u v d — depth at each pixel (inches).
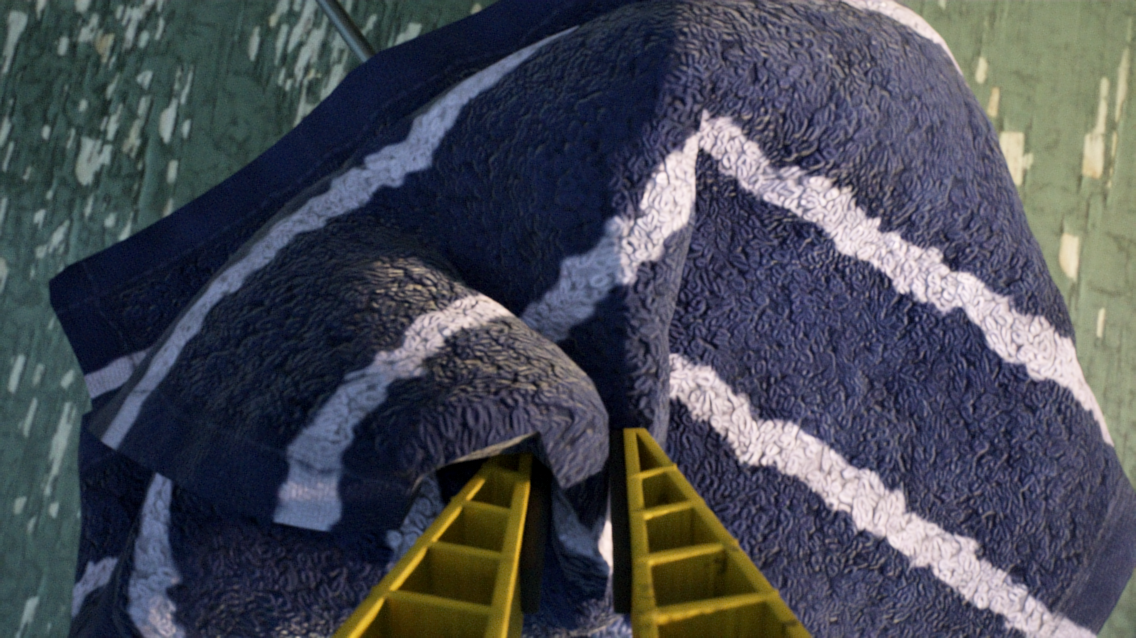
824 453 5.64
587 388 4.54
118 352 6.28
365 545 4.86
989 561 6.04
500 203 5.24
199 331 5.03
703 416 5.45
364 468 4.07
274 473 4.19
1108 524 6.27
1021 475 6.00
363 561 4.85
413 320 4.66
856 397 5.79
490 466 4.40
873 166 5.24
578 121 4.85
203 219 6.62
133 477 6.22
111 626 5.12
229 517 4.90
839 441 5.69
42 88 6.86
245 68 6.85
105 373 6.18
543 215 4.99
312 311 4.81
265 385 4.49
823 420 5.66
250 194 6.60
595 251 4.84
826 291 5.71
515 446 4.21
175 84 6.85
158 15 6.88
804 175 5.19
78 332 6.32
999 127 6.76
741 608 3.26
